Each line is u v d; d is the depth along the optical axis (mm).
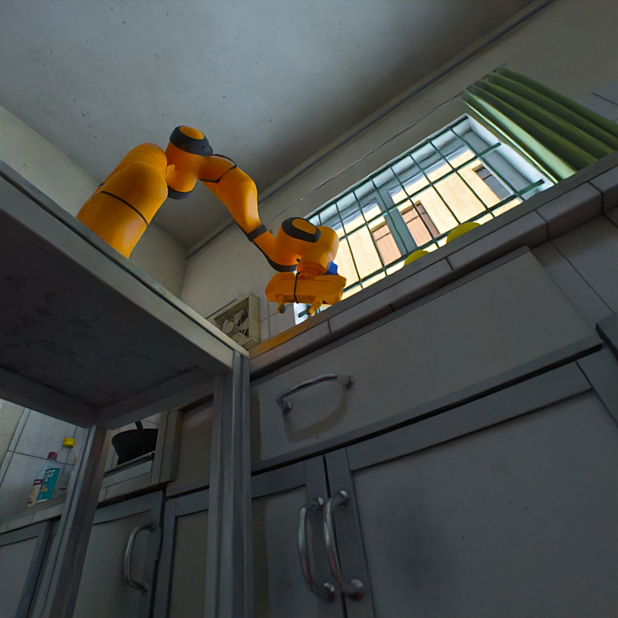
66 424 1373
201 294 2203
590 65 1210
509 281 407
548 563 264
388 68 1877
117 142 2038
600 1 1345
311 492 428
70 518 526
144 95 1856
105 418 633
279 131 2111
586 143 970
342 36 1736
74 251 341
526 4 1661
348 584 324
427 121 1677
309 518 412
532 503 292
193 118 1991
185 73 1798
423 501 351
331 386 495
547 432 313
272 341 599
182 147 873
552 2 1548
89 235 365
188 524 532
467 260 443
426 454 375
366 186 1797
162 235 2524
